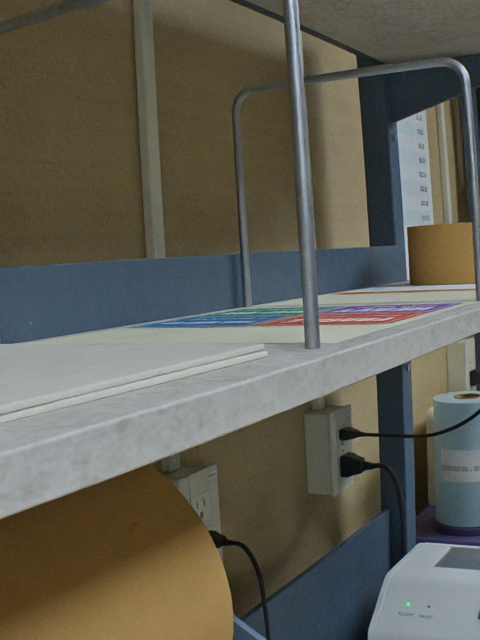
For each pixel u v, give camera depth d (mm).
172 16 917
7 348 461
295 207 1157
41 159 741
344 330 510
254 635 454
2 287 557
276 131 1116
